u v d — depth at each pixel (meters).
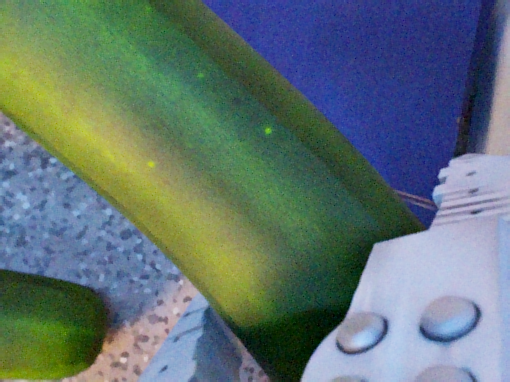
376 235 0.098
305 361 0.099
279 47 0.239
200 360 0.104
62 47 0.085
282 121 0.096
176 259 0.104
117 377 0.242
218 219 0.094
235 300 0.101
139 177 0.093
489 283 0.059
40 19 0.084
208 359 0.108
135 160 0.092
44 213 0.253
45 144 0.098
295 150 0.095
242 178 0.093
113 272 0.251
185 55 0.090
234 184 0.093
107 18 0.086
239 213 0.093
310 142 0.098
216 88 0.092
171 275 0.254
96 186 0.101
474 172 0.113
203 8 0.100
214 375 0.107
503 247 0.066
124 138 0.090
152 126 0.089
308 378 0.060
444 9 0.254
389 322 0.061
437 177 0.235
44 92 0.088
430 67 0.246
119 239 0.255
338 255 0.095
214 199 0.093
